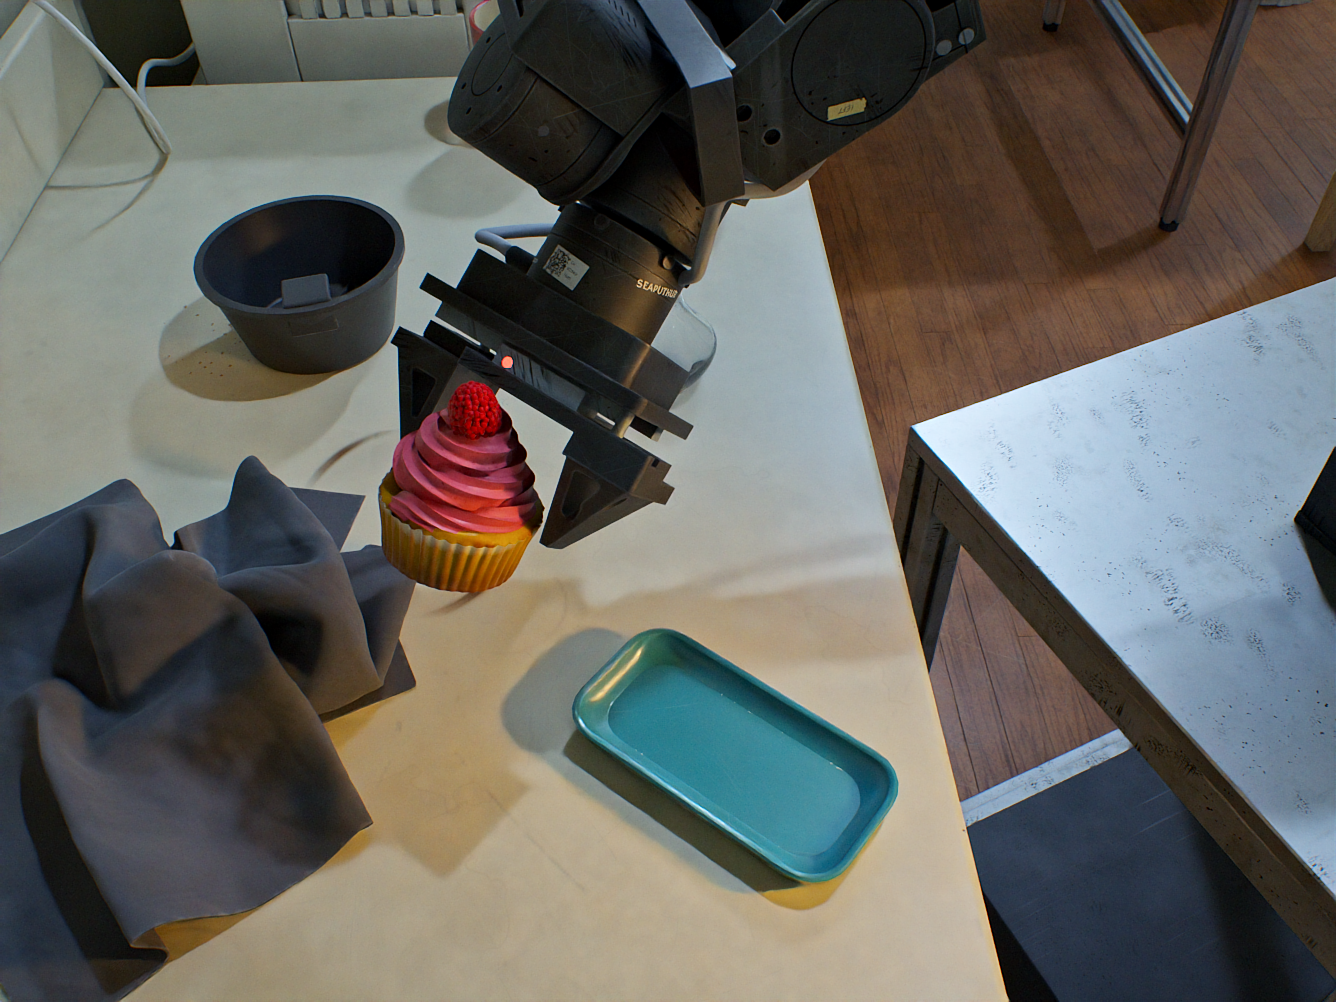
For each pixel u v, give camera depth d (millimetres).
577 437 439
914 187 2563
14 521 668
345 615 570
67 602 613
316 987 486
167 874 498
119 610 559
